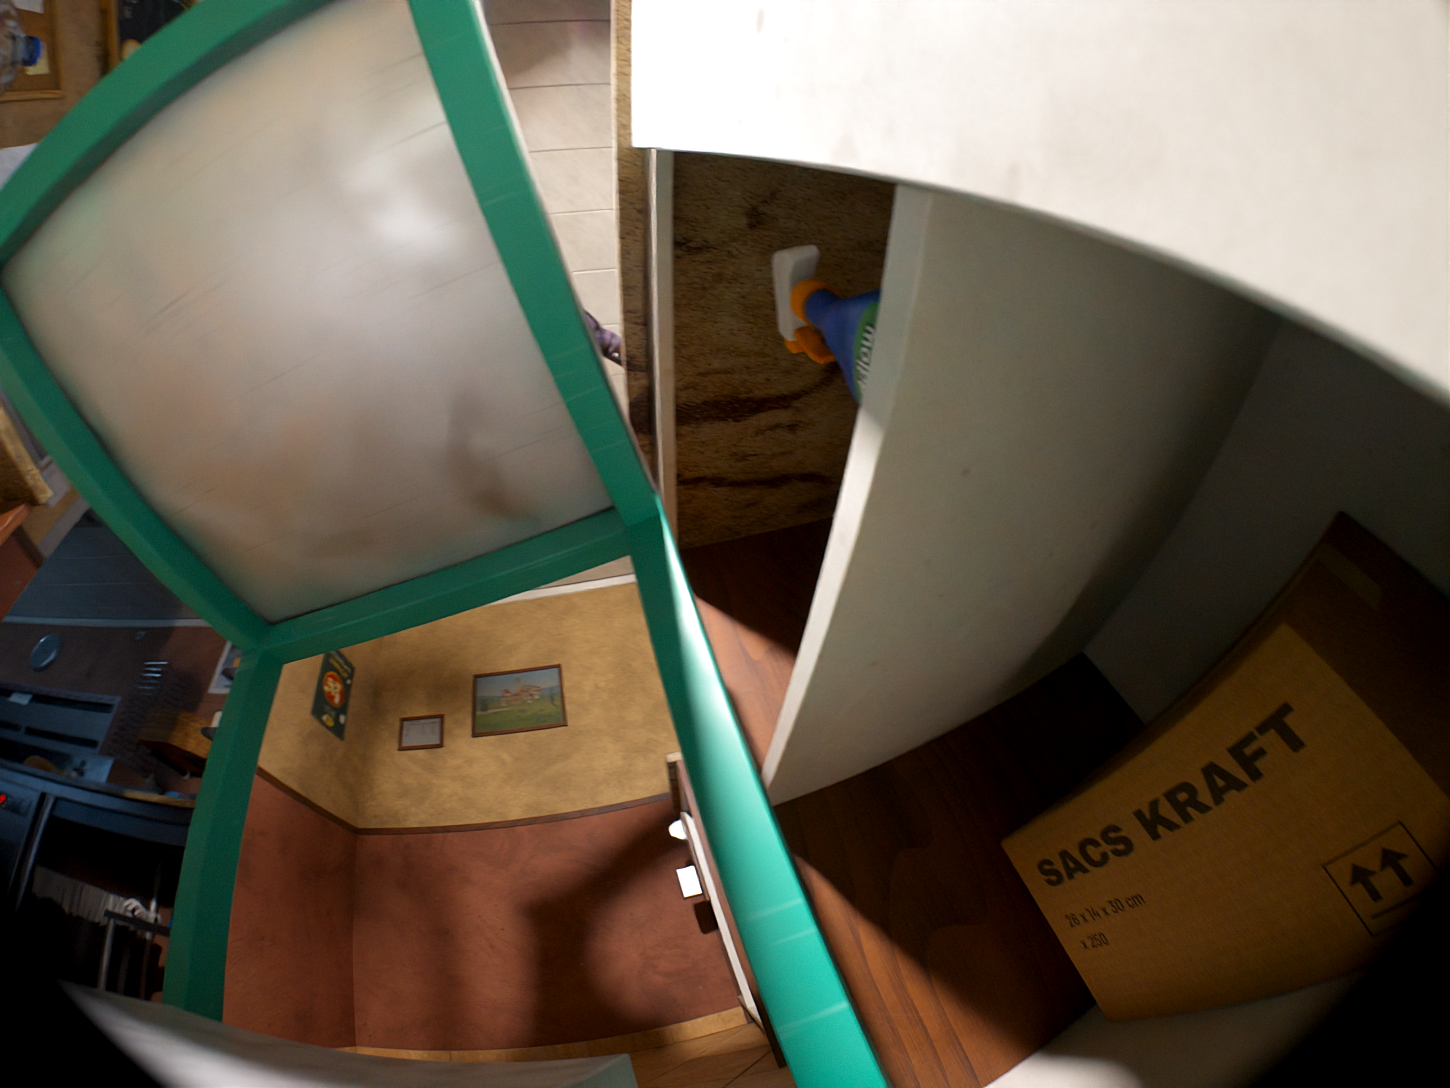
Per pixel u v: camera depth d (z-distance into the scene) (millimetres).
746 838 215
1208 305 214
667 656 326
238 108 207
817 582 703
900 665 294
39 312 184
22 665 1208
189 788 1257
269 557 378
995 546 248
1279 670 140
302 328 298
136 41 632
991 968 247
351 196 269
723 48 168
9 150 230
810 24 108
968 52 65
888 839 383
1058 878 250
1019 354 172
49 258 174
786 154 136
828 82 107
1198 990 99
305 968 705
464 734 1958
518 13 1359
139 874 731
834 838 390
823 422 711
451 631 2476
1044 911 251
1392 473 187
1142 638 463
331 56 217
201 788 241
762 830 217
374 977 900
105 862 604
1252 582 327
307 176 250
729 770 251
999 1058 167
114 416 255
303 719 1394
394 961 984
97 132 143
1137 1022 122
